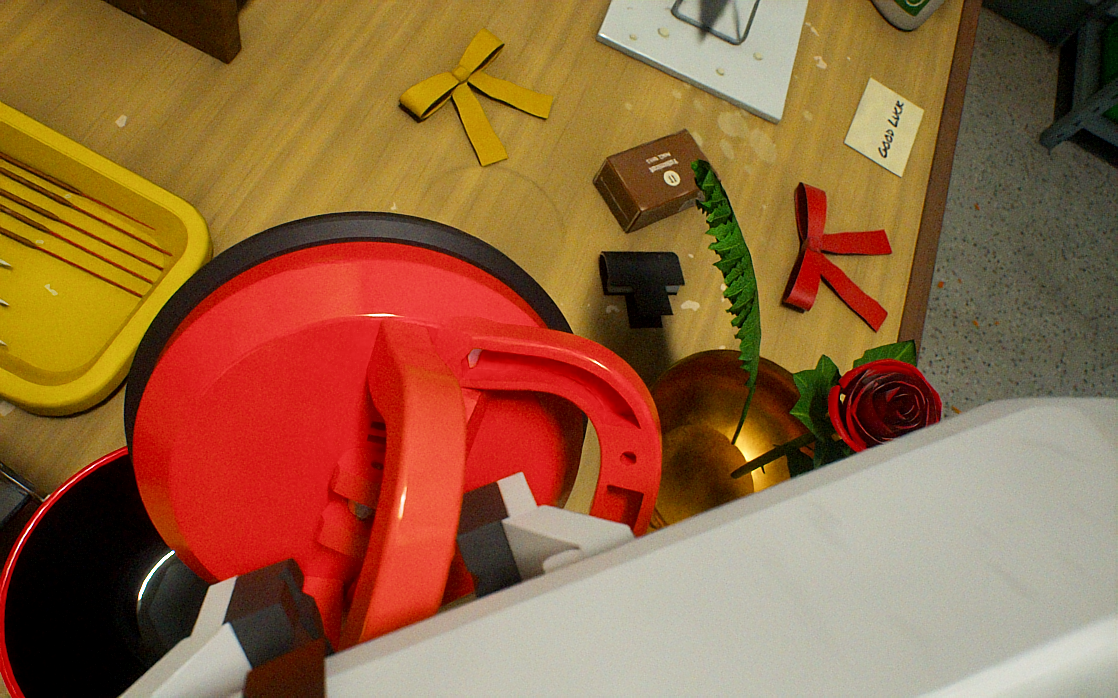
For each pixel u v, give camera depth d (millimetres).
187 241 407
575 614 86
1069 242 1902
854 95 617
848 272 545
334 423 174
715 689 71
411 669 85
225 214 442
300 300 163
